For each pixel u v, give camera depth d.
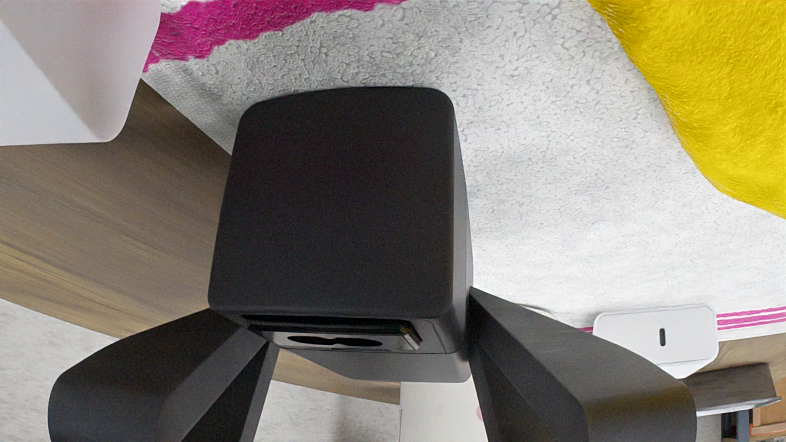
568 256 0.176
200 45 0.090
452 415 0.212
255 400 0.116
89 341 0.459
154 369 0.079
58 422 0.067
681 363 0.217
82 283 0.279
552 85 0.094
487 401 0.117
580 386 0.076
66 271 0.258
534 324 0.107
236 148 0.100
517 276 0.198
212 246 0.198
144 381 0.075
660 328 0.228
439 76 0.095
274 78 0.098
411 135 0.092
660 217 0.142
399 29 0.084
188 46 0.090
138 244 0.203
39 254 0.233
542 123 0.106
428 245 0.084
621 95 0.094
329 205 0.088
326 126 0.095
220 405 0.112
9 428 0.362
